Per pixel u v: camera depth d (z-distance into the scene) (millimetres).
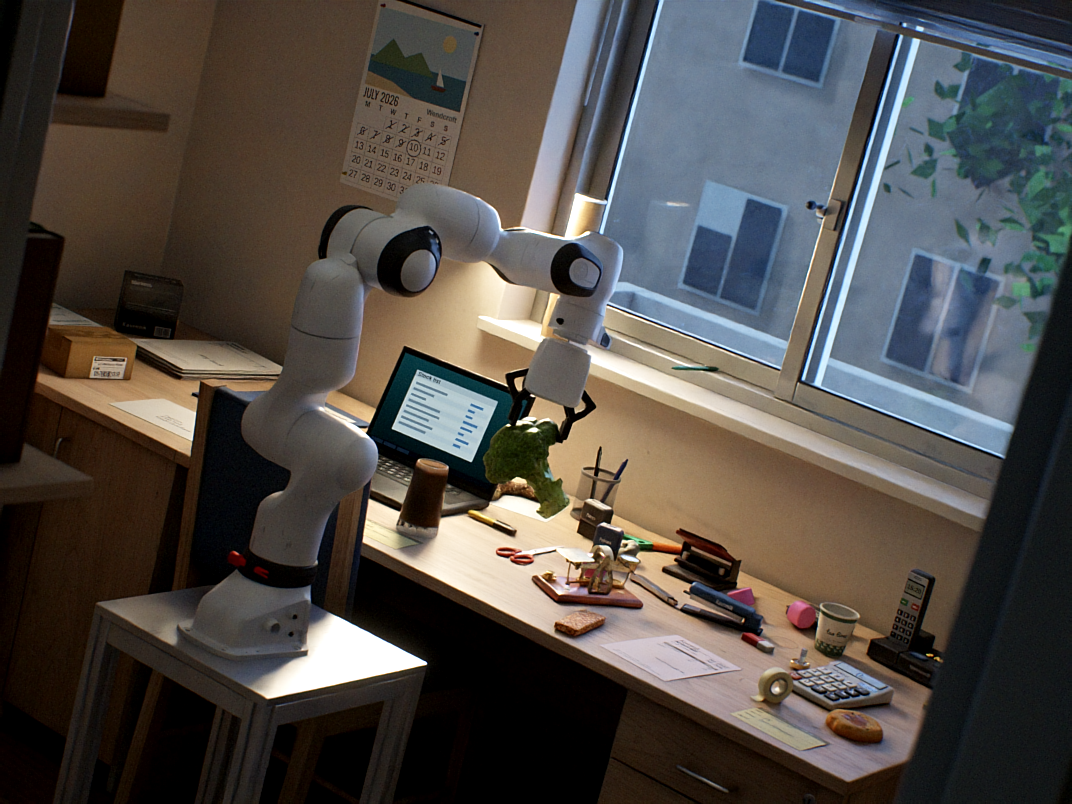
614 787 3627
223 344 4975
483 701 4250
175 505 4245
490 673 4224
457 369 4397
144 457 4262
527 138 4600
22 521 4482
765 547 4292
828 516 4206
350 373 3451
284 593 3506
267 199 5048
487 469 3804
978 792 1177
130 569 4297
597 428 4520
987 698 1172
